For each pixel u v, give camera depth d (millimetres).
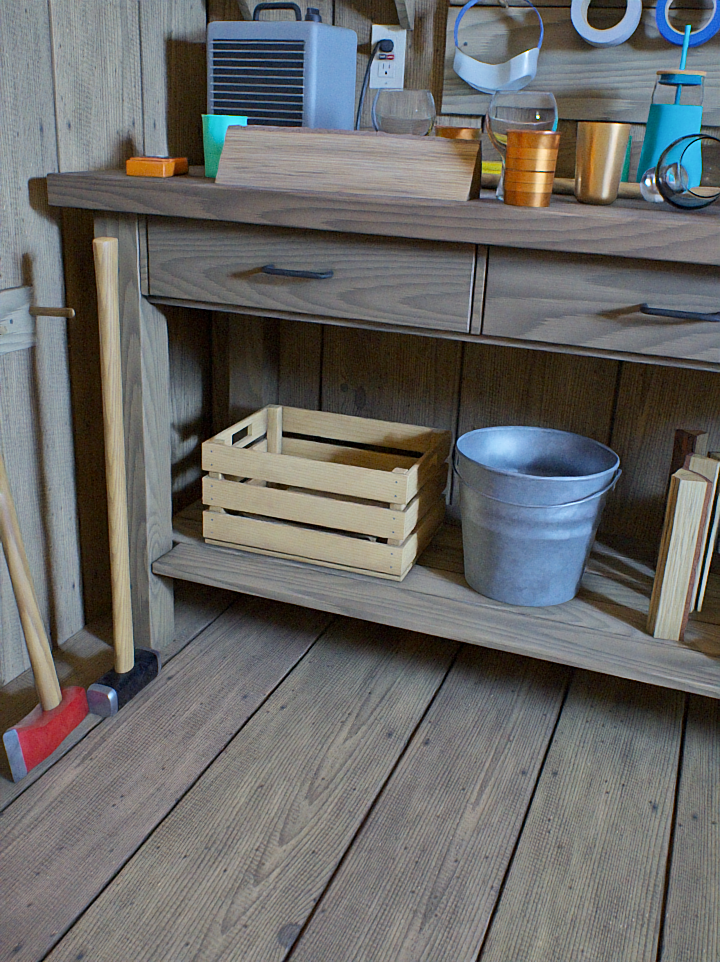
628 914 1310
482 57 1829
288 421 2059
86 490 1886
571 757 1631
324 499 1755
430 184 1427
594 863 1397
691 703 1804
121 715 1683
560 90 1800
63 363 1754
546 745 1661
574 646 1578
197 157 2066
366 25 1905
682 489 1525
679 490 1526
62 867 1341
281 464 1761
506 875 1383
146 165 1567
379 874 1357
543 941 1259
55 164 1646
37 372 1690
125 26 1761
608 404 1972
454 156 1428
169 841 1400
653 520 2015
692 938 1275
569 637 1605
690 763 1631
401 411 2136
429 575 1800
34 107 1574
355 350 2129
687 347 1336
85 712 1655
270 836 1418
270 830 1430
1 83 1496
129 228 1583
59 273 1703
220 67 1784
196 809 1466
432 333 1479
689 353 1338
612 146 1414
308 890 1324
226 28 1760
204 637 1947
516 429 1843
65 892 1299
